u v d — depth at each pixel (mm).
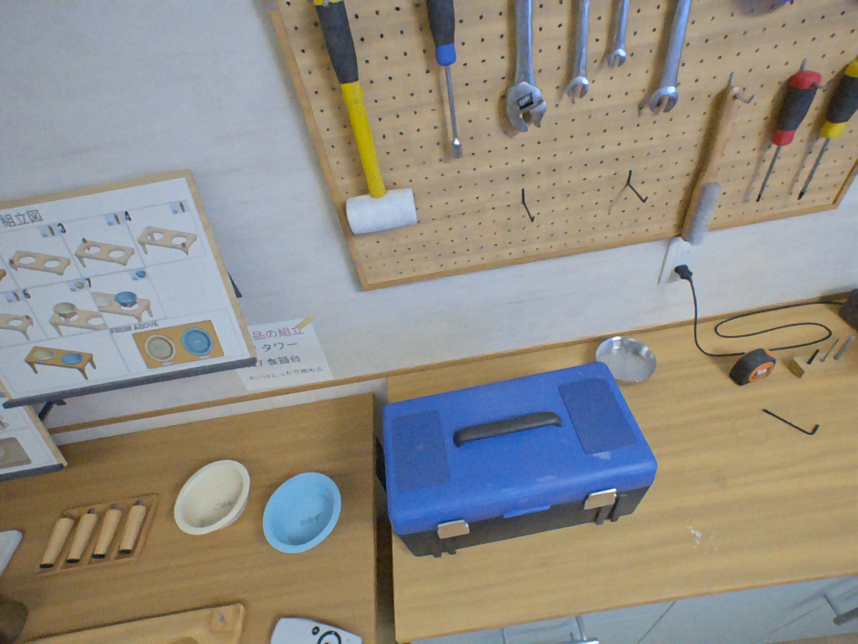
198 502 928
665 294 965
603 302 962
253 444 1023
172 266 702
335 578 801
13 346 740
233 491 944
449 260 813
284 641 723
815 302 1020
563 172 715
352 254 775
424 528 663
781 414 850
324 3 469
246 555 851
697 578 686
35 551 916
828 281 990
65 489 1008
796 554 691
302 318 903
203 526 897
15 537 924
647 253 880
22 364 753
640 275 919
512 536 751
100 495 984
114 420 1058
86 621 810
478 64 593
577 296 941
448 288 889
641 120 669
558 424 693
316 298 871
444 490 653
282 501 882
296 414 1066
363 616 754
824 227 881
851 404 846
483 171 700
